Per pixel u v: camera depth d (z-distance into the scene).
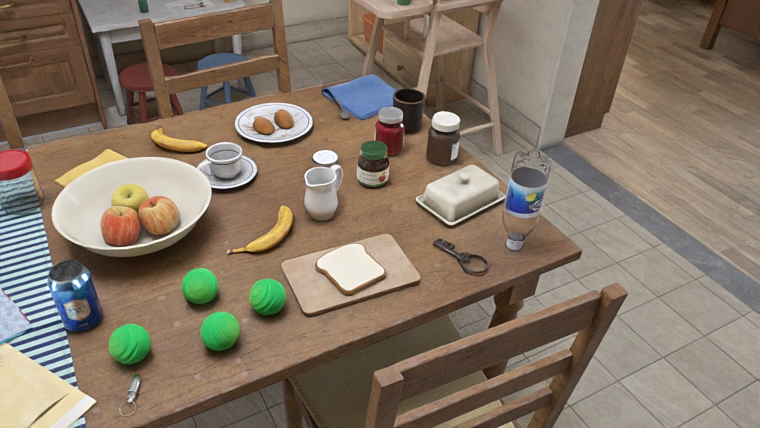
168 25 1.745
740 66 3.878
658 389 1.966
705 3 4.745
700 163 2.996
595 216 2.645
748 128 3.277
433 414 0.985
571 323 0.978
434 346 1.481
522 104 3.062
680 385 1.981
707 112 3.398
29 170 1.300
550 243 1.326
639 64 3.848
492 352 0.922
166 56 3.570
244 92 3.168
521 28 2.920
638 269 2.396
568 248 1.316
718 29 3.988
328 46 3.892
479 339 0.891
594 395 1.940
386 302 1.176
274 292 1.108
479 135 3.125
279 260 1.256
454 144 1.505
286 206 1.393
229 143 1.458
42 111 2.852
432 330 1.519
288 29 3.840
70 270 1.044
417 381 0.878
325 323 1.131
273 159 1.536
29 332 1.089
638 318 2.198
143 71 2.925
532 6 2.817
